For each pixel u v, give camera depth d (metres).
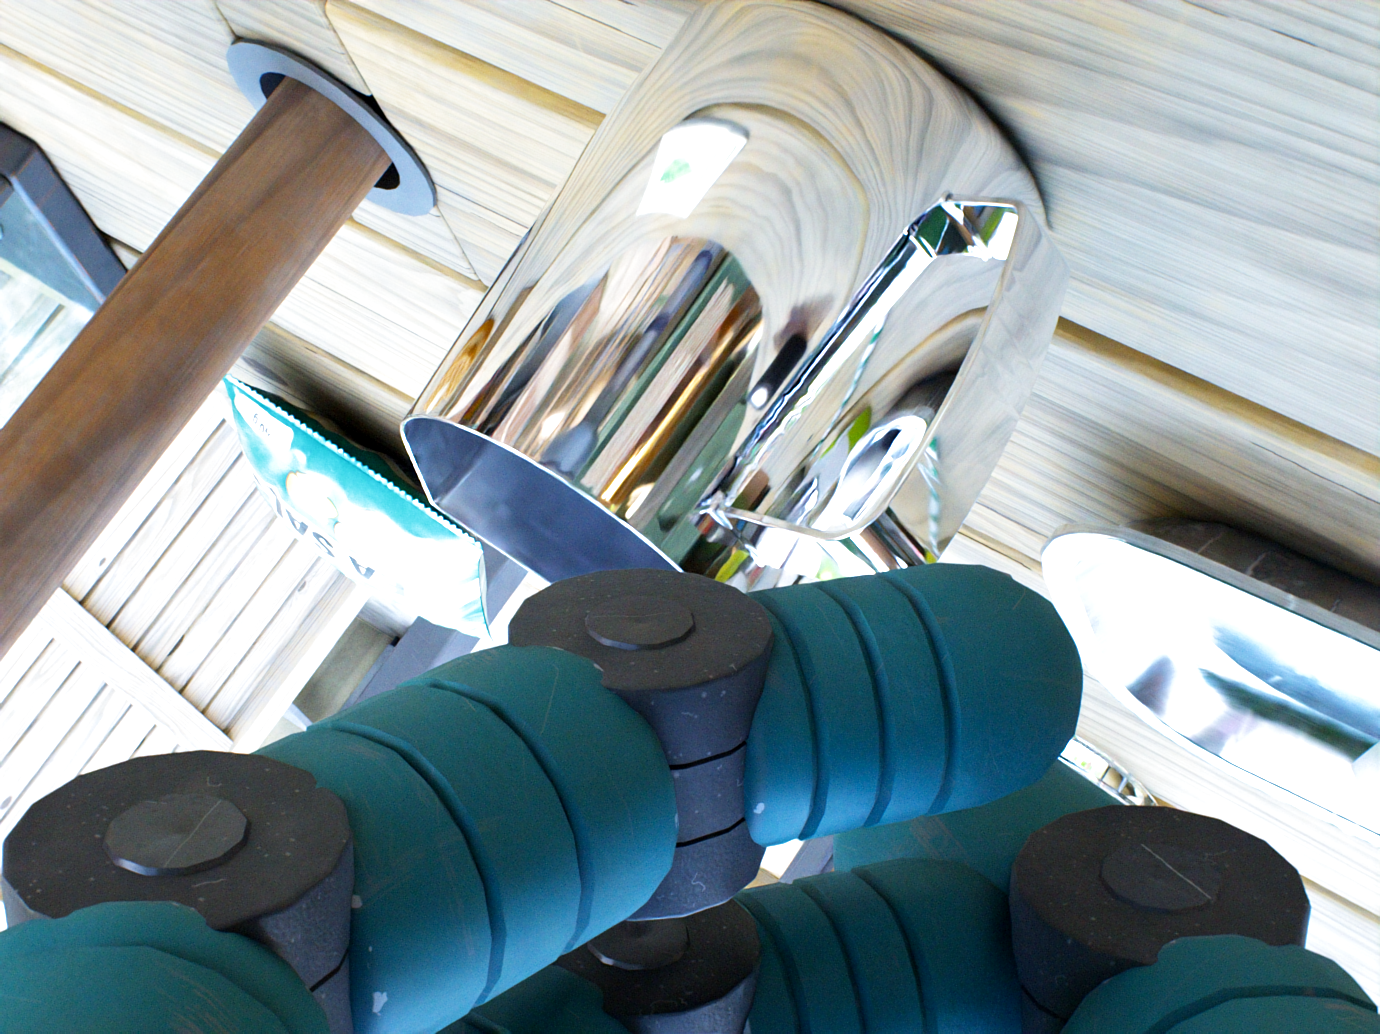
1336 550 0.495
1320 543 0.497
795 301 0.404
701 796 0.218
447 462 0.466
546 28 0.511
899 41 0.423
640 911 0.222
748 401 0.401
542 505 0.475
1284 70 0.359
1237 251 0.414
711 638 0.221
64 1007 0.164
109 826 0.187
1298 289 0.413
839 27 0.418
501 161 0.598
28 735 4.160
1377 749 0.513
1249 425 0.471
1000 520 0.602
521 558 0.472
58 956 0.171
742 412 0.401
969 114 0.418
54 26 0.735
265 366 0.972
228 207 0.625
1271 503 0.495
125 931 0.173
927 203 0.413
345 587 4.748
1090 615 0.559
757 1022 0.236
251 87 0.660
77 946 0.173
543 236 0.423
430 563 0.935
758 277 0.404
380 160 0.646
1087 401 0.507
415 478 0.947
